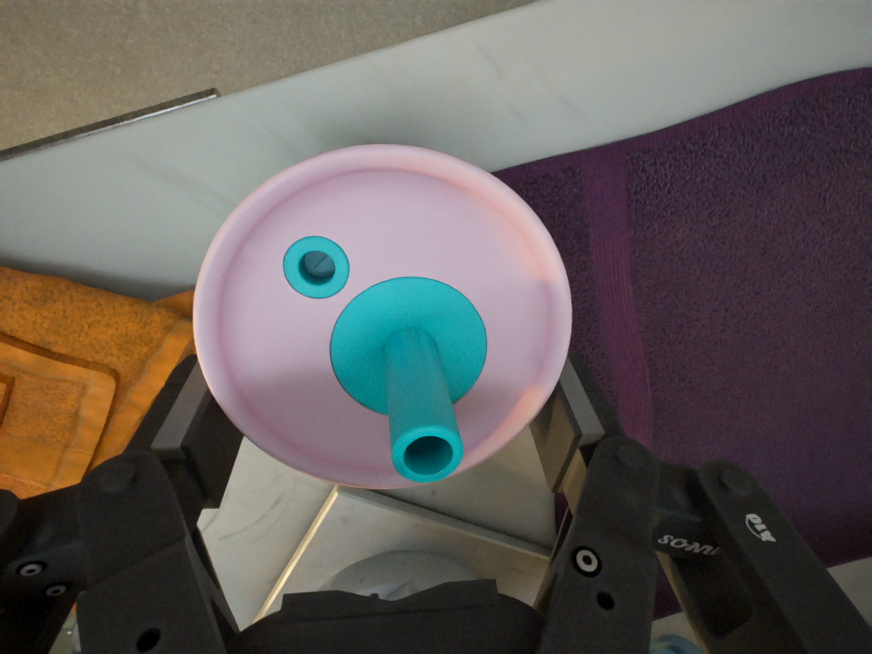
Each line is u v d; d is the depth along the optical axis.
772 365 0.275
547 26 0.185
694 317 0.251
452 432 0.059
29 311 0.173
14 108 0.877
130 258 0.198
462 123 0.196
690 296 0.245
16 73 0.856
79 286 0.185
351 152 0.071
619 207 0.216
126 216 0.191
